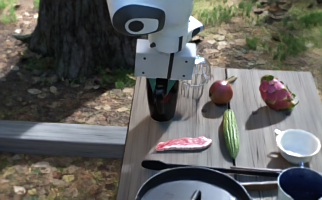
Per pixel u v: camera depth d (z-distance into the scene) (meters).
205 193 1.075
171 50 1.229
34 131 2.578
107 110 2.890
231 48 3.500
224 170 1.293
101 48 3.162
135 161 1.339
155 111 1.451
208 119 1.493
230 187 1.094
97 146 2.529
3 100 2.950
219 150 1.381
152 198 1.063
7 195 2.332
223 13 3.870
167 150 1.378
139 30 1.148
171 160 1.345
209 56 3.404
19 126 2.609
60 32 3.084
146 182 1.075
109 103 2.944
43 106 2.912
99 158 2.557
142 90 1.610
